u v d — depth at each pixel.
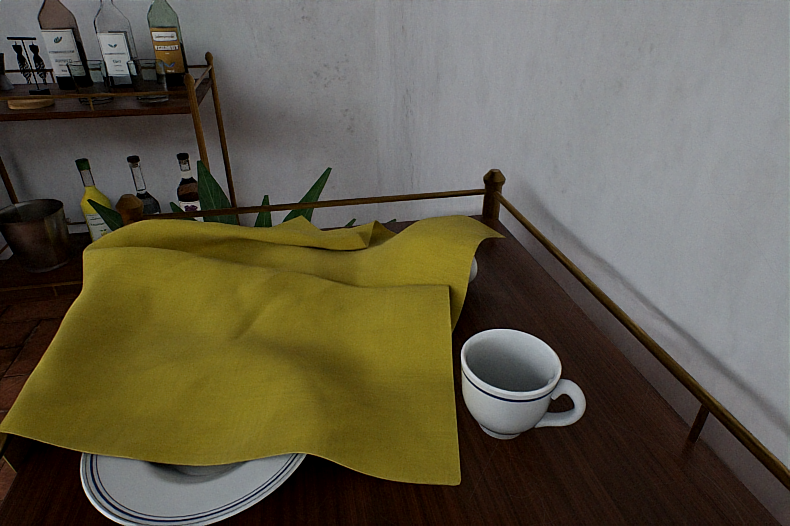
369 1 1.555
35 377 0.316
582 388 0.364
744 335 0.350
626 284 0.473
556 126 0.569
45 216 1.360
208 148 1.668
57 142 1.562
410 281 0.443
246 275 0.432
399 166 1.438
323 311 0.416
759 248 0.332
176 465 0.299
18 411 0.291
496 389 0.286
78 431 0.295
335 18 1.558
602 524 0.273
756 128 0.325
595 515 0.278
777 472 0.262
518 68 0.647
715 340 0.375
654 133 0.417
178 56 1.359
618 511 0.280
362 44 1.611
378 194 1.857
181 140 1.637
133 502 0.264
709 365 0.383
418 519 0.275
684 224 0.394
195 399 0.332
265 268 0.442
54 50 1.285
